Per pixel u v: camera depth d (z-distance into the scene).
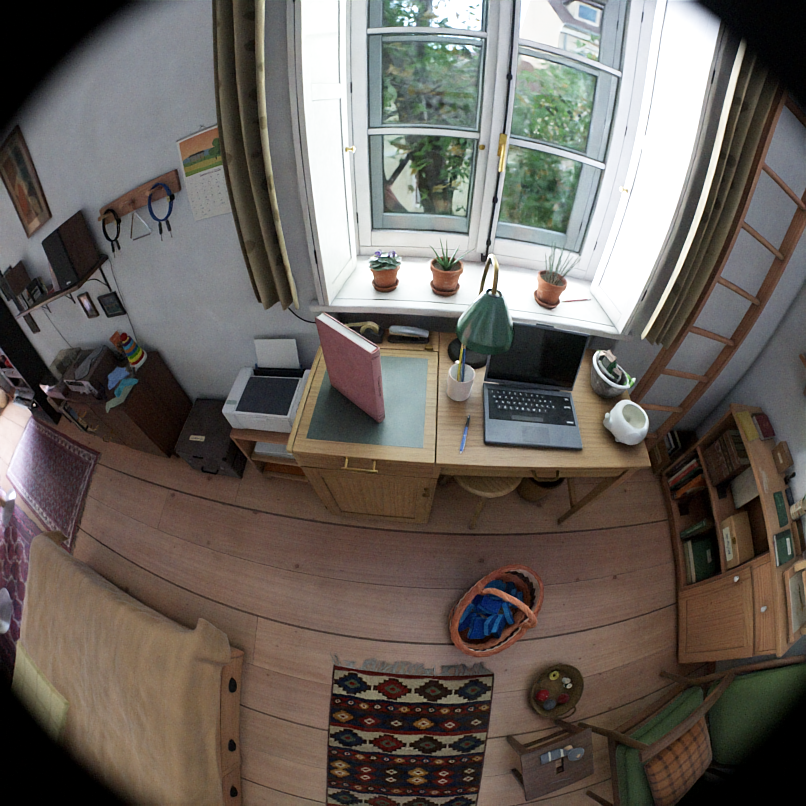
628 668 0.955
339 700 0.965
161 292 1.077
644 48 0.321
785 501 0.650
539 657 1.092
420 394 1.046
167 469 1.617
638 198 0.770
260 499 1.565
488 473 1.006
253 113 0.484
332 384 1.050
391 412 1.003
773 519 0.620
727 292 0.812
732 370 1.146
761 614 0.465
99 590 0.713
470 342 0.814
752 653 0.393
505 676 1.047
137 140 0.493
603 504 1.560
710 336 0.893
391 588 1.332
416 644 1.168
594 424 0.986
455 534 1.498
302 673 1.039
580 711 0.854
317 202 0.798
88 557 1.136
